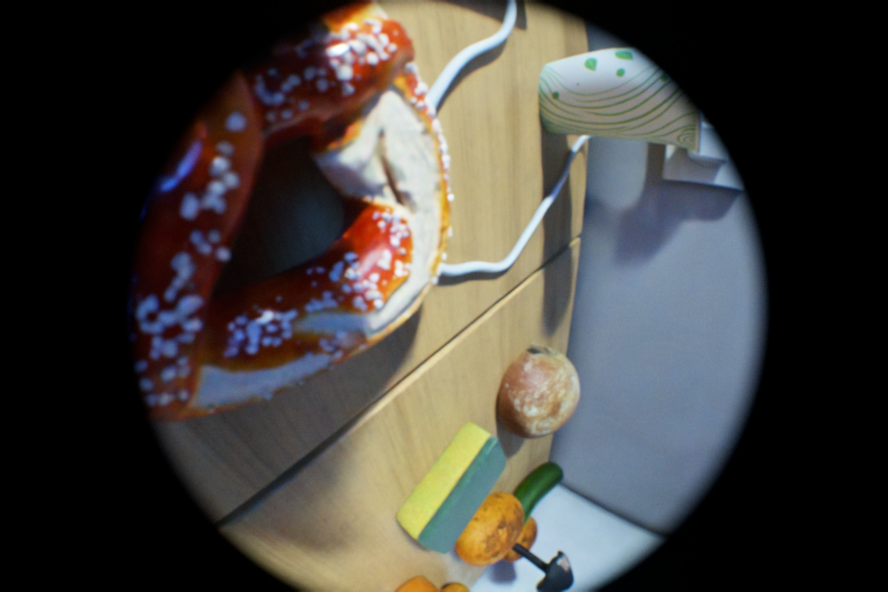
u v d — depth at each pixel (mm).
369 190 84
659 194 273
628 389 408
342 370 126
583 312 402
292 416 113
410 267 92
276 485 116
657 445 413
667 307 320
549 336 347
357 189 84
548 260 292
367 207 87
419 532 179
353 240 89
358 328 87
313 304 77
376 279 86
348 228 92
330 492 139
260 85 52
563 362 271
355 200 87
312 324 77
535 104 188
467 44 127
